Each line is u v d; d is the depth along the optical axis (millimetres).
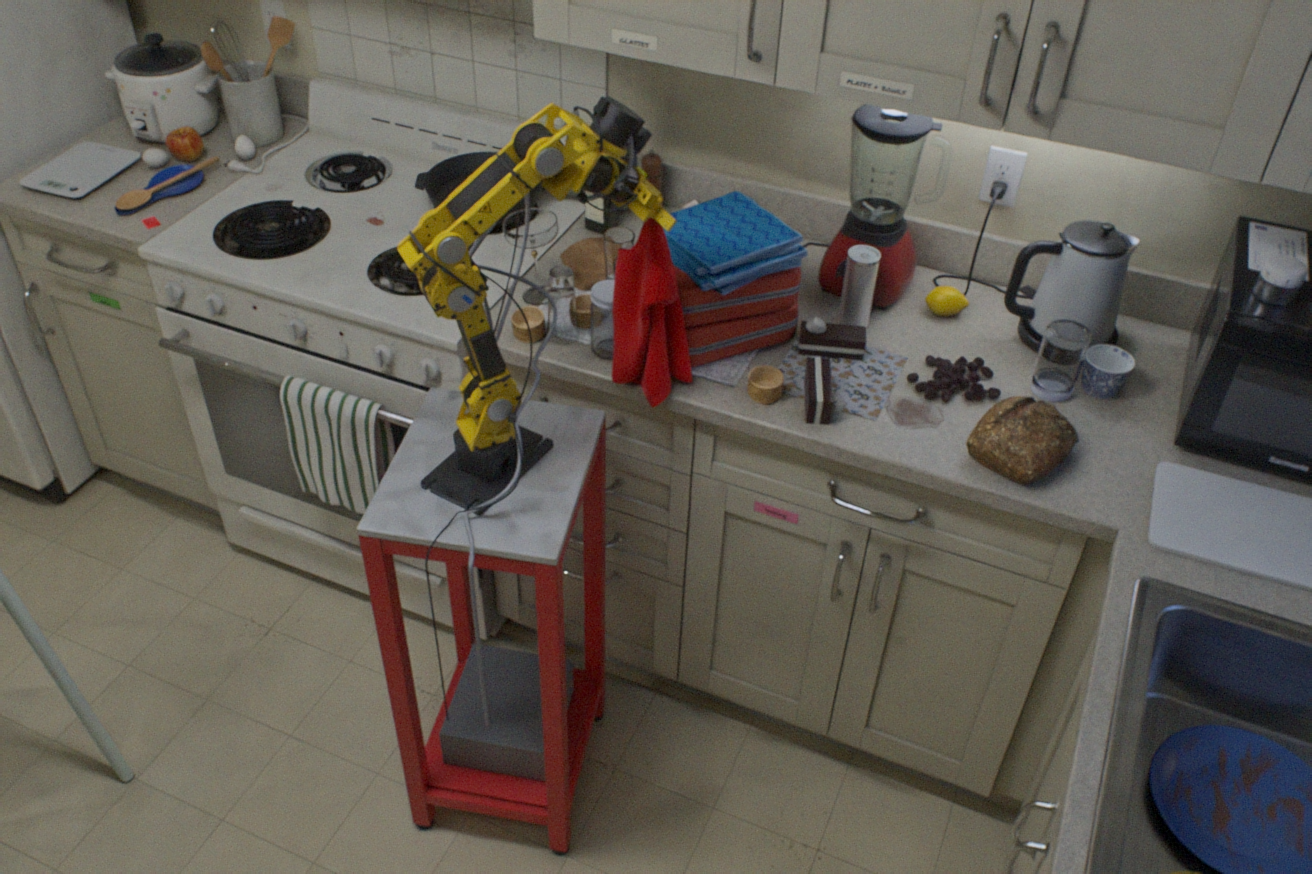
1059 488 1915
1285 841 1636
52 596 2916
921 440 2000
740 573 2327
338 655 2790
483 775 2376
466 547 1851
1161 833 1648
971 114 1866
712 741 2622
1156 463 1965
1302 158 1701
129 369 2803
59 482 3115
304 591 2940
